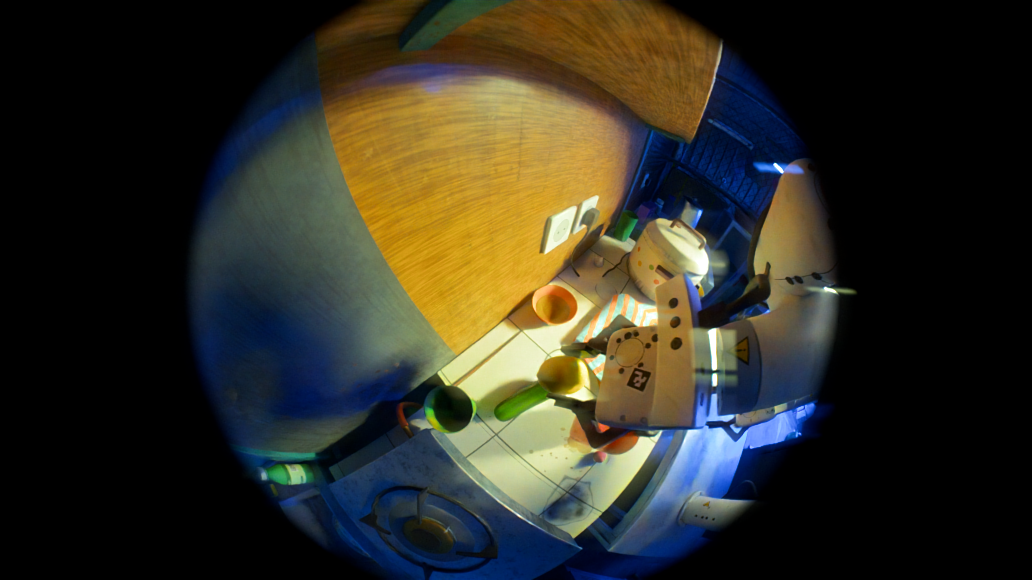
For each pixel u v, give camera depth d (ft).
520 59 0.250
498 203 0.631
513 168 0.562
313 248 0.256
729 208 5.591
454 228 0.565
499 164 0.512
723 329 0.240
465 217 0.568
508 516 0.406
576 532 0.384
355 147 0.213
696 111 0.228
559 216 0.960
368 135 0.215
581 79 0.395
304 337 0.311
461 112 0.312
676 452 0.703
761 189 2.904
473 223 0.611
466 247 0.662
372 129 0.212
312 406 0.395
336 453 0.620
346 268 0.354
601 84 0.420
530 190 0.702
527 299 1.532
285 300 0.231
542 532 0.326
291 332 0.267
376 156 0.261
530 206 0.774
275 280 0.192
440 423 0.754
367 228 0.347
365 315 0.477
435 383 1.419
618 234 2.118
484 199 0.573
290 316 0.255
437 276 0.643
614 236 2.198
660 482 0.563
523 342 1.313
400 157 0.302
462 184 0.476
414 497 0.418
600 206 1.449
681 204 1.788
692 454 0.617
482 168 0.482
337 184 0.230
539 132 0.511
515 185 0.626
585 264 1.844
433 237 0.526
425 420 0.916
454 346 1.098
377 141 0.239
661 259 1.233
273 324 0.209
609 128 0.751
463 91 0.268
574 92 0.438
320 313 0.338
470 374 1.135
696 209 1.603
